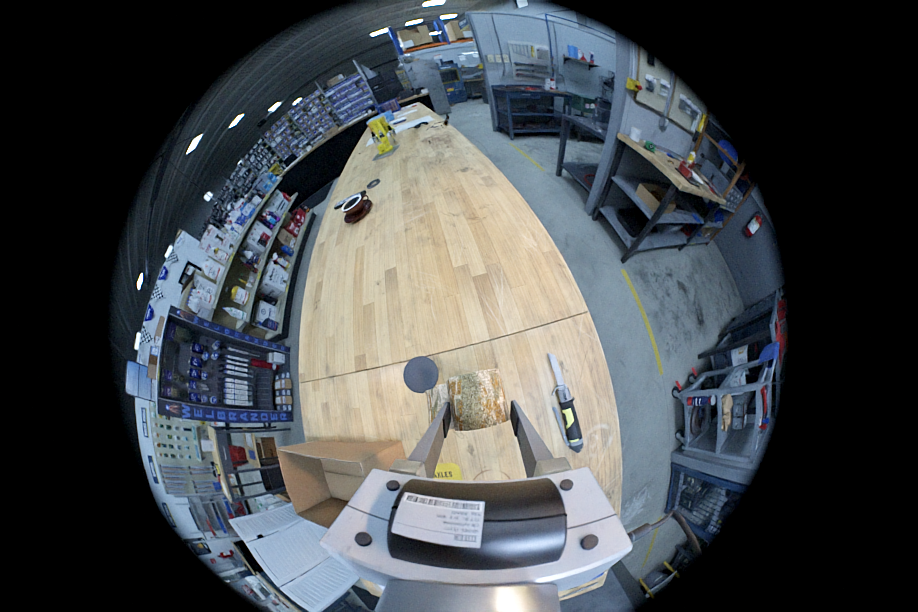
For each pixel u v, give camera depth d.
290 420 1.401
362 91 2.063
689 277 0.839
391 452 0.342
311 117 2.201
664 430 0.667
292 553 0.378
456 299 0.471
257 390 1.288
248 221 1.180
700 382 0.507
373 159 0.913
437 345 0.449
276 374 1.606
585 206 1.269
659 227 0.872
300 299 1.867
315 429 0.465
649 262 1.029
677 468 0.434
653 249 1.036
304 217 2.245
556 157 1.632
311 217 2.373
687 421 0.488
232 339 1.028
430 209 0.597
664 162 0.317
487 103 3.027
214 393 0.780
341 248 0.661
